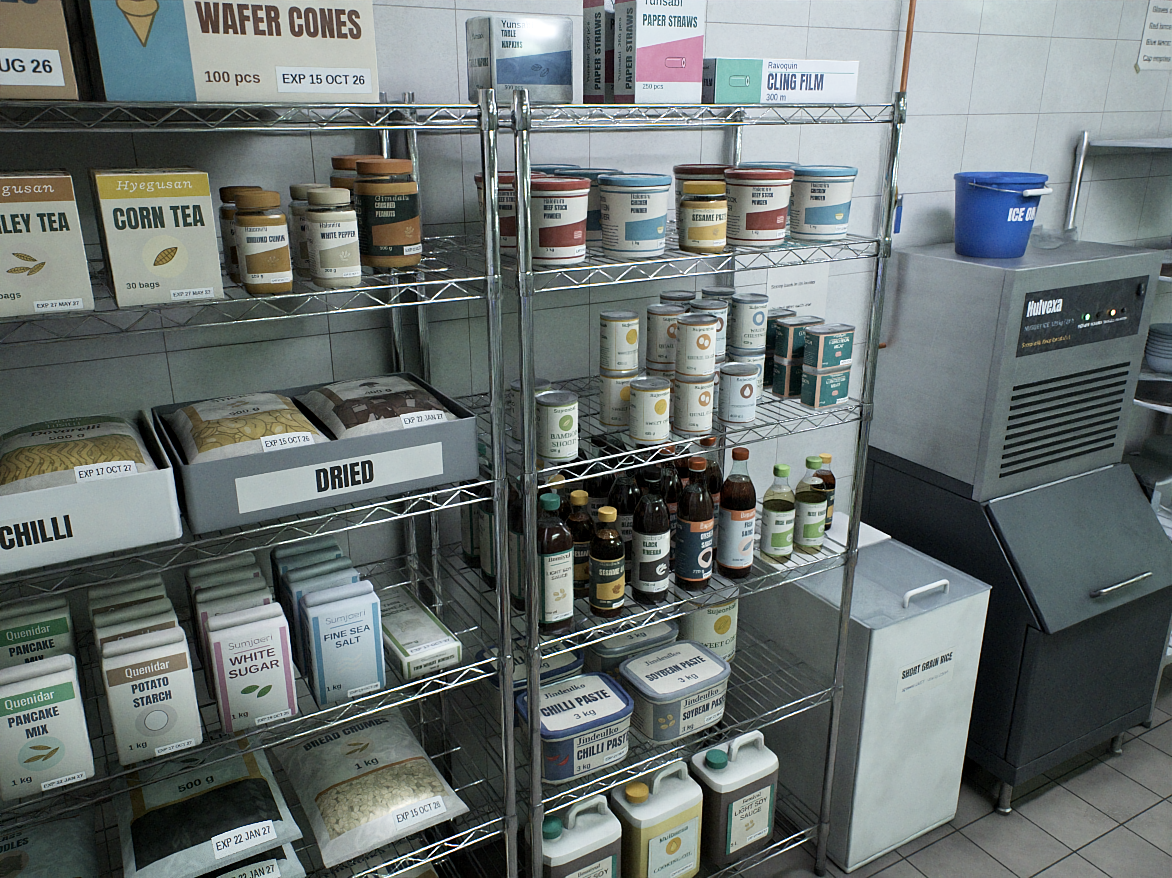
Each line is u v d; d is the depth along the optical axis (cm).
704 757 222.8
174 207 123.3
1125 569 253.6
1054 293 235.4
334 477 145.7
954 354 244.5
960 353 242.8
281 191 177.1
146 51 117.2
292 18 123.9
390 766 183.5
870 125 245.0
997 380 234.8
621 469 171.7
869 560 268.9
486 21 153.5
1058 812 262.3
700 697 202.1
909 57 237.4
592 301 218.1
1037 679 242.1
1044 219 291.0
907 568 257.1
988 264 232.9
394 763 184.4
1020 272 226.5
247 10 121.1
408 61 181.9
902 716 232.6
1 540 125.0
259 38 122.7
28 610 150.3
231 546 191.8
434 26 182.5
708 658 210.0
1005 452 244.6
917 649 227.6
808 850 248.3
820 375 192.1
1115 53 284.9
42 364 165.6
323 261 135.3
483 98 138.4
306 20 124.7
